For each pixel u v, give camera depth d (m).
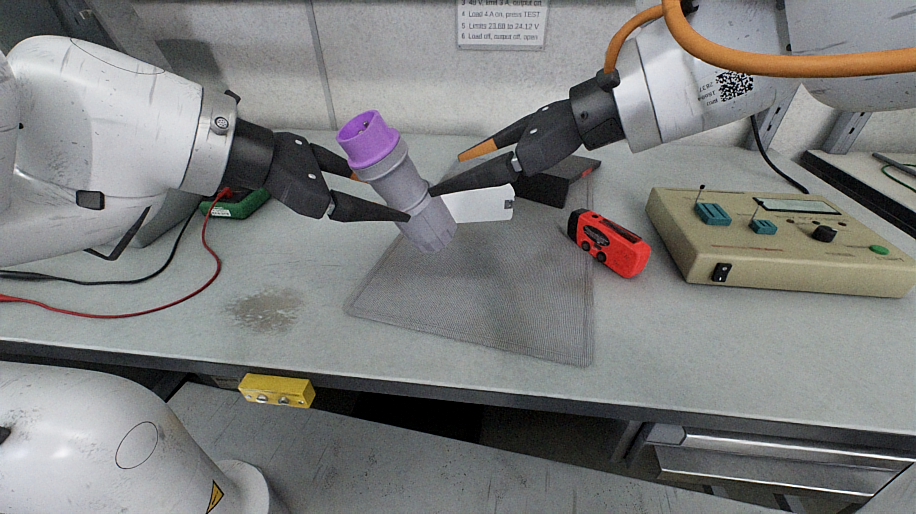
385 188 0.348
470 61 0.895
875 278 0.456
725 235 0.499
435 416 1.274
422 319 0.437
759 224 0.502
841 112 0.868
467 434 1.223
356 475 0.435
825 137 0.904
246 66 0.964
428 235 0.391
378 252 0.554
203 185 0.256
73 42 0.207
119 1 0.593
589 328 0.426
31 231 0.191
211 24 0.913
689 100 0.225
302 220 0.629
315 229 0.606
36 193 0.208
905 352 0.404
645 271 0.518
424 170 0.799
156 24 0.928
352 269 0.521
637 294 0.479
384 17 0.861
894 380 0.375
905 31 0.130
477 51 0.881
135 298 0.472
